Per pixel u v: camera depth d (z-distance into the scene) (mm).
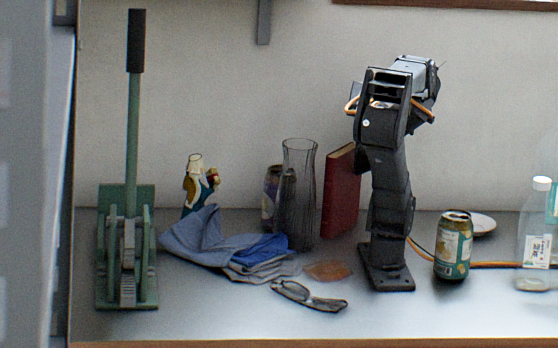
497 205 3009
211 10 2794
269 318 2452
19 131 574
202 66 2820
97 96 2799
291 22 2828
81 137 2815
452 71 2914
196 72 2821
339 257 2715
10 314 593
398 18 2865
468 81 2926
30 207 583
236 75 2837
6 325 594
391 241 2643
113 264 2426
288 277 2613
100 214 2732
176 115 2837
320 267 2666
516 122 2968
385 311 2514
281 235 2702
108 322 2391
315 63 2859
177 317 2428
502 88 2943
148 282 2528
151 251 2608
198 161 2704
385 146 2457
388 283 2599
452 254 2629
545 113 2974
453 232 2619
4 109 571
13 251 587
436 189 2975
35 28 564
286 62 2848
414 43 2884
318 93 2876
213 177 2697
